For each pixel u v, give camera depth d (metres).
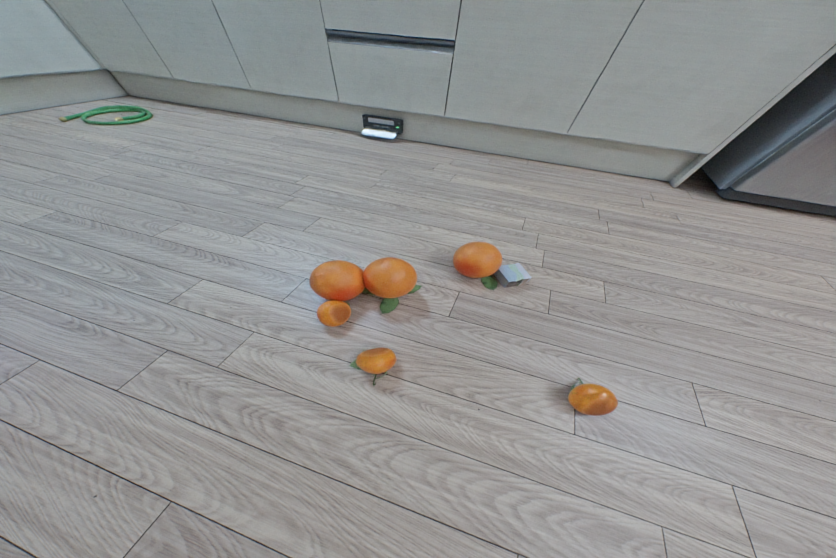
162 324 0.484
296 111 1.308
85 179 0.839
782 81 0.726
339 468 0.347
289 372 0.434
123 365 0.427
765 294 0.629
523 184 0.987
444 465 0.355
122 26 1.155
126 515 0.305
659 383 0.455
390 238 0.706
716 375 0.472
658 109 0.855
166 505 0.312
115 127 1.175
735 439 0.398
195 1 0.988
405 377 0.438
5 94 1.193
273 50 1.053
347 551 0.294
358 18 0.886
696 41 0.712
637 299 0.595
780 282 0.664
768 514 0.337
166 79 1.376
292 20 0.947
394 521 0.313
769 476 0.366
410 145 1.216
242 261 0.613
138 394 0.397
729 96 0.782
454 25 0.829
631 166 1.066
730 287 0.640
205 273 0.580
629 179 1.074
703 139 0.887
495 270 0.561
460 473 0.350
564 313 0.554
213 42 1.097
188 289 0.545
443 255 0.668
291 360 0.448
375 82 1.041
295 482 0.334
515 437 0.384
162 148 1.042
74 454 0.342
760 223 0.873
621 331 0.529
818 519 0.336
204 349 0.454
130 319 0.488
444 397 0.419
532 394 0.429
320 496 0.326
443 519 0.317
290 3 0.906
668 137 0.911
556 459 0.367
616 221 0.832
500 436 0.384
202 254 0.622
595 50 0.783
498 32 0.813
